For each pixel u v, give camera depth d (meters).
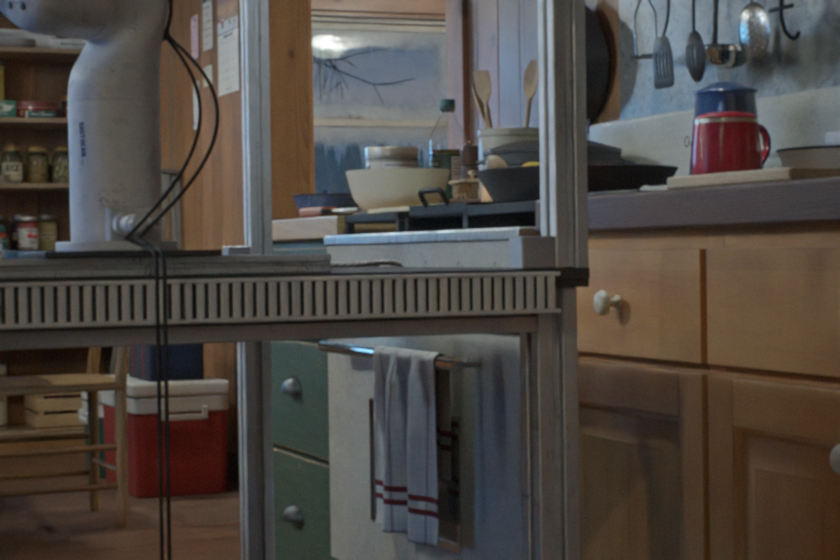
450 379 2.807
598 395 2.475
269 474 3.083
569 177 1.960
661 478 2.315
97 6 1.786
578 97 1.953
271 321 1.849
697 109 2.930
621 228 2.389
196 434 6.205
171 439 6.171
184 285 1.764
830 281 1.953
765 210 2.058
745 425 2.121
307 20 6.188
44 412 7.733
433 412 2.807
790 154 2.404
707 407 2.217
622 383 2.408
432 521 2.823
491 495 2.754
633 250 2.372
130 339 1.784
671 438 2.297
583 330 2.513
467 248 2.828
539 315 1.949
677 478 2.288
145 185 1.824
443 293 1.864
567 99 1.958
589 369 2.499
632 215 2.358
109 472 6.534
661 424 2.326
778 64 3.173
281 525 3.890
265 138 3.096
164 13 1.845
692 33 3.318
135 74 1.816
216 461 6.236
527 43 4.163
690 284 2.234
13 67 7.949
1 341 1.737
